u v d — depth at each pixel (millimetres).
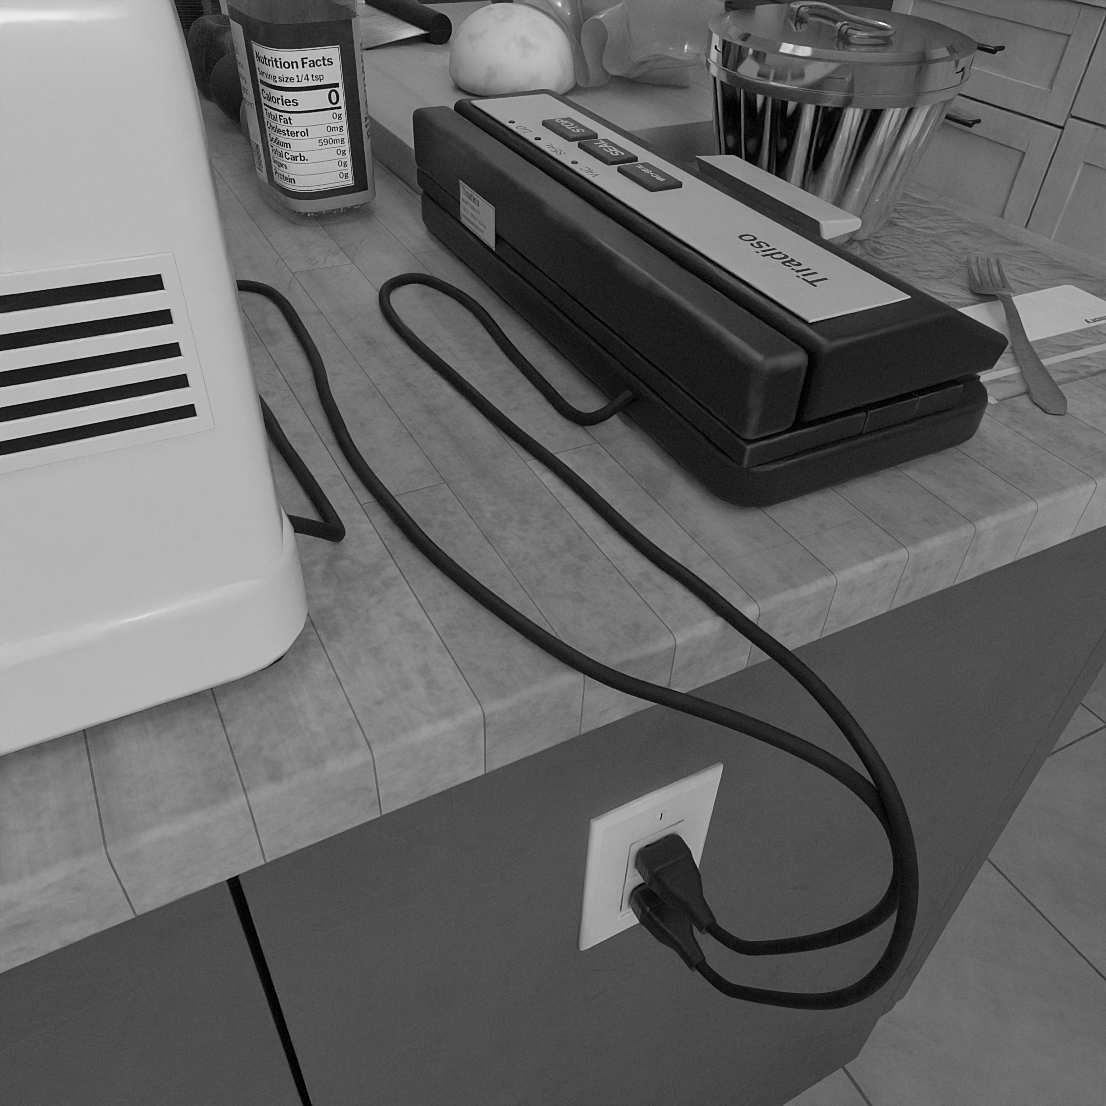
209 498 269
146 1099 415
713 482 407
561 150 531
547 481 424
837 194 621
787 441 391
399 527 393
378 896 410
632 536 387
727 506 415
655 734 444
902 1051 1124
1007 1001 1177
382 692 323
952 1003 1171
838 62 555
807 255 429
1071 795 1423
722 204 476
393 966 453
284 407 462
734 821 548
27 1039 351
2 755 285
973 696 613
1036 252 662
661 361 417
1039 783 1437
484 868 440
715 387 386
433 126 578
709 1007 732
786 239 443
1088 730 1524
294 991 423
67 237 213
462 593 364
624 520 394
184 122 213
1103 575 595
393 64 864
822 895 705
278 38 566
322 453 433
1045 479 443
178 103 210
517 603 361
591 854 478
